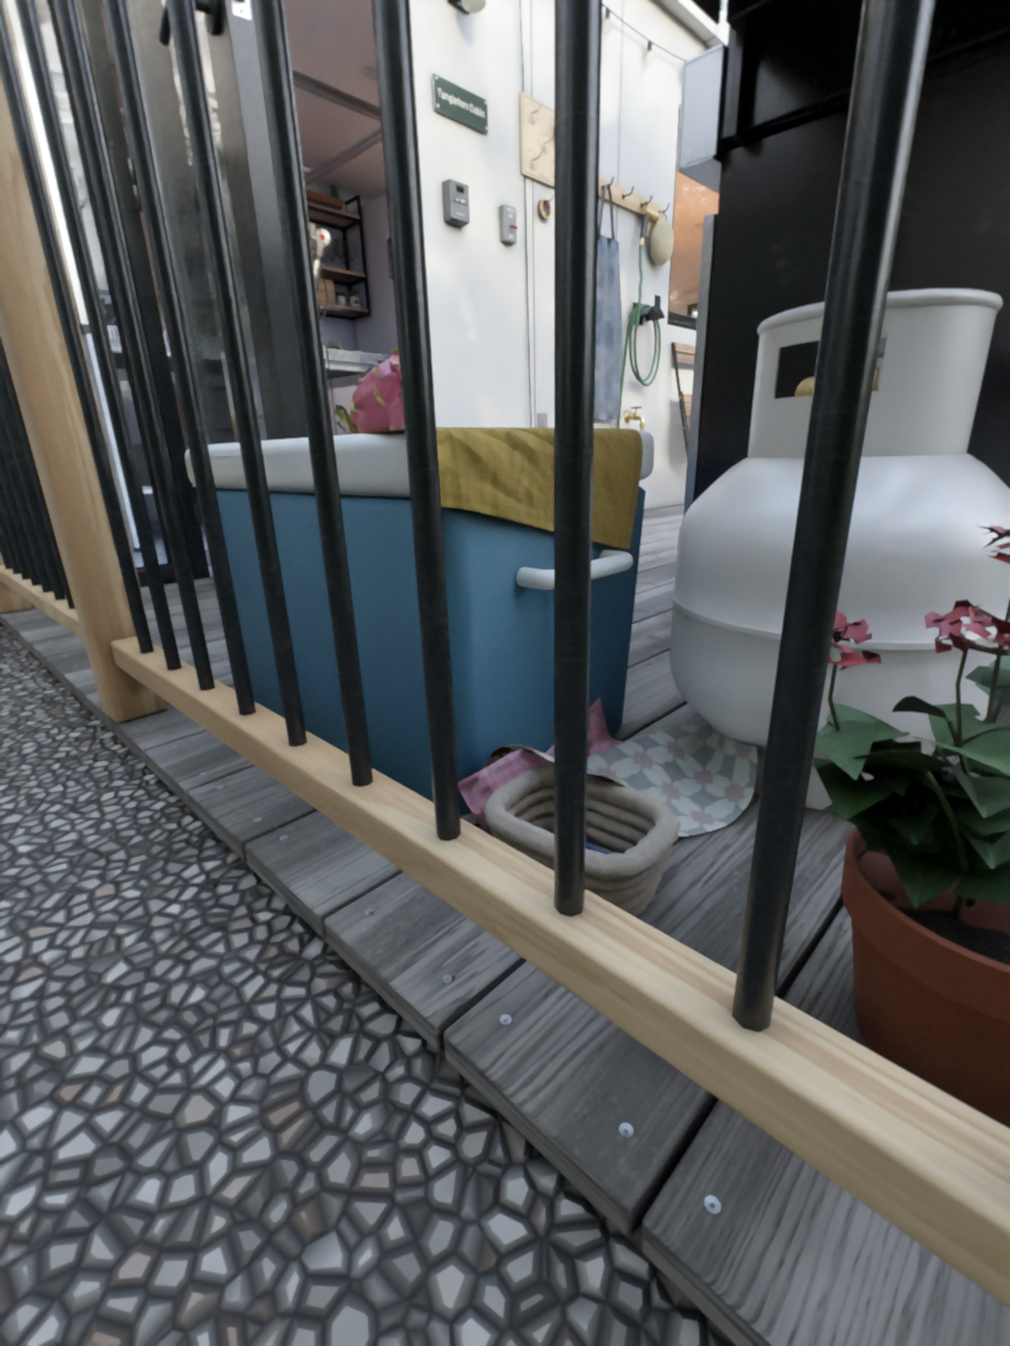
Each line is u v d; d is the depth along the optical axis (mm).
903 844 326
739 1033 251
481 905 348
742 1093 248
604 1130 331
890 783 294
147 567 665
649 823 506
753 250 766
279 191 325
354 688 421
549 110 2466
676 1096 347
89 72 473
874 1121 217
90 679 1045
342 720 721
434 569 324
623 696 777
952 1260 203
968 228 625
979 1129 213
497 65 2269
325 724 758
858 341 166
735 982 259
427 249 2228
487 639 567
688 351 3511
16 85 581
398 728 635
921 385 487
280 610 473
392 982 429
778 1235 285
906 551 473
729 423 842
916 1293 264
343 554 393
